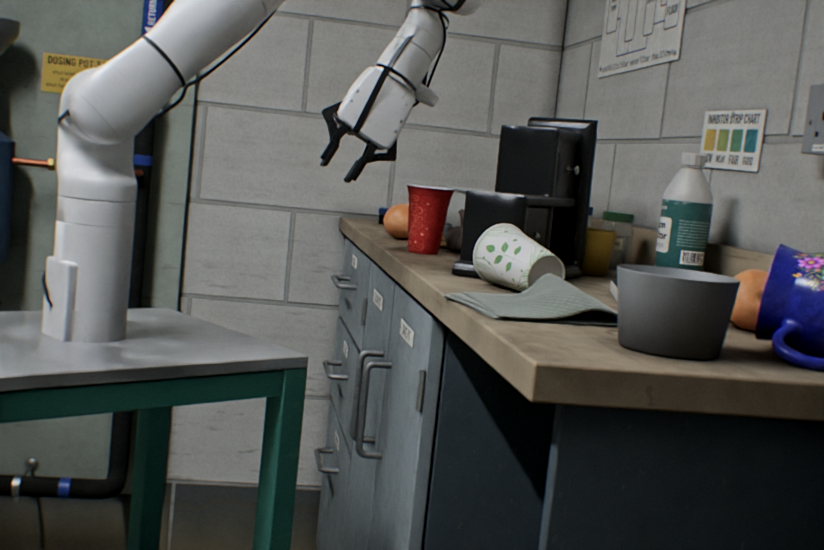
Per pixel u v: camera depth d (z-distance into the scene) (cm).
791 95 141.9
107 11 229.4
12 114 228.6
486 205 137.6
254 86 238.4
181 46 123.0
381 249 169.5
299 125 241.1
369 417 172.0
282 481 129.8
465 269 137.2
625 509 83.2
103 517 244.3
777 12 147.7
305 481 251.2
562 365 79.9
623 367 81.3
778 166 143.6
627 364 82.9
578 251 152.3
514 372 84.7
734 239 154.5
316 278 245.9
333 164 243.4
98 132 119.8
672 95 181.9
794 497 85.5
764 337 96.5
